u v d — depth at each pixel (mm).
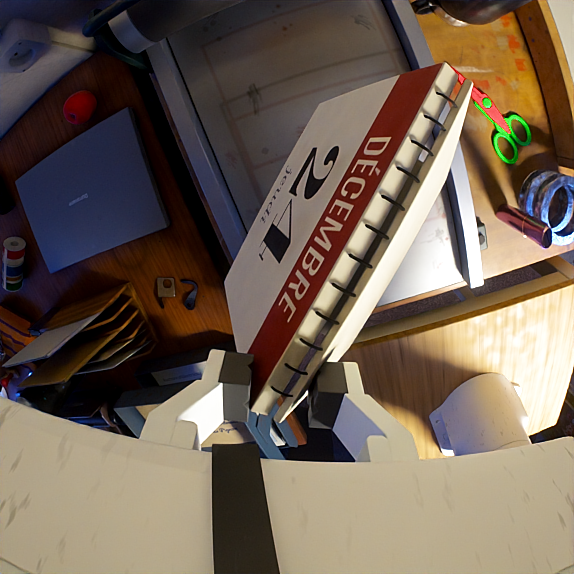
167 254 572
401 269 414
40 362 739
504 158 352
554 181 306
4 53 218
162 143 486
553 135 320
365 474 62
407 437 80
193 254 568
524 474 58
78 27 304
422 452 580
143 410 608
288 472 61
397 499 56
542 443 68
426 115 76
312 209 118
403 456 74
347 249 87
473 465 63
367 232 87
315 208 116
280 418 103
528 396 501
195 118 335
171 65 296
